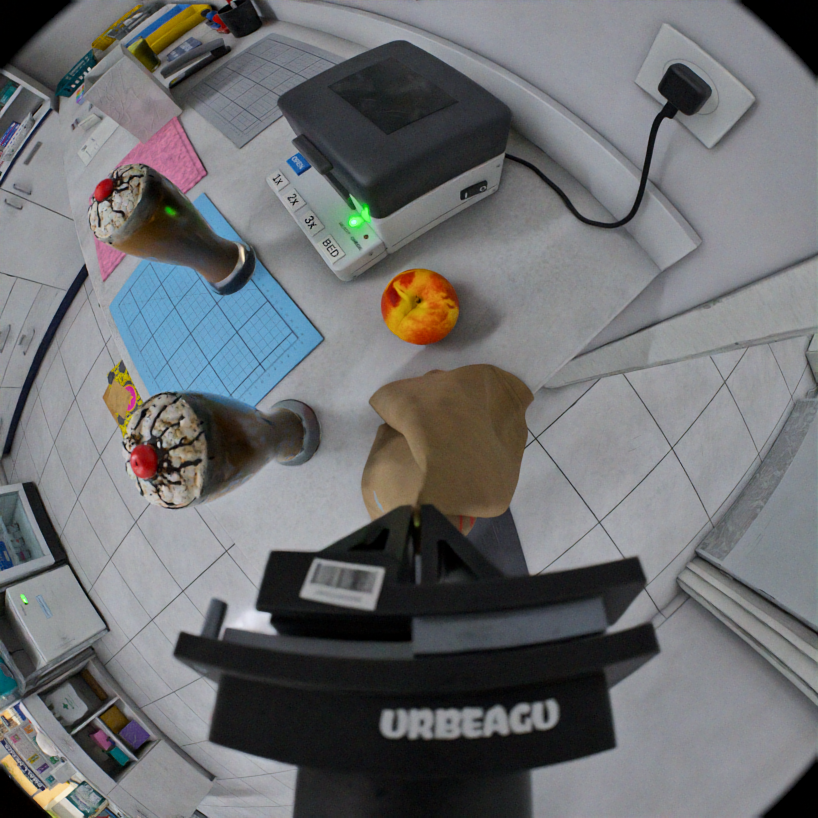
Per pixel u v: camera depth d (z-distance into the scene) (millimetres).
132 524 1435
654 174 246
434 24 256
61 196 891
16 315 1091
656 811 347
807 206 103
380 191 246
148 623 1455
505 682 53
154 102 338
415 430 186
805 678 282
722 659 696
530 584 69
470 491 166
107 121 430
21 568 1101
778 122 75
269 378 380
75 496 1496
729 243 221
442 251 361
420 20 259
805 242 128
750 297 227
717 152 157
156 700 1499
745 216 179
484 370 315
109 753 1011
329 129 233
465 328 360
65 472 1504
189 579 1401
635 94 179
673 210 254
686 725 588
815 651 311
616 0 91
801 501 732
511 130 346
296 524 384
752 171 137
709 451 1142
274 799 1441
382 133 228
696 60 90
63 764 595
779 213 139
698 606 1007
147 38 386
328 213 328
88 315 1455
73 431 1482
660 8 70
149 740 1442
